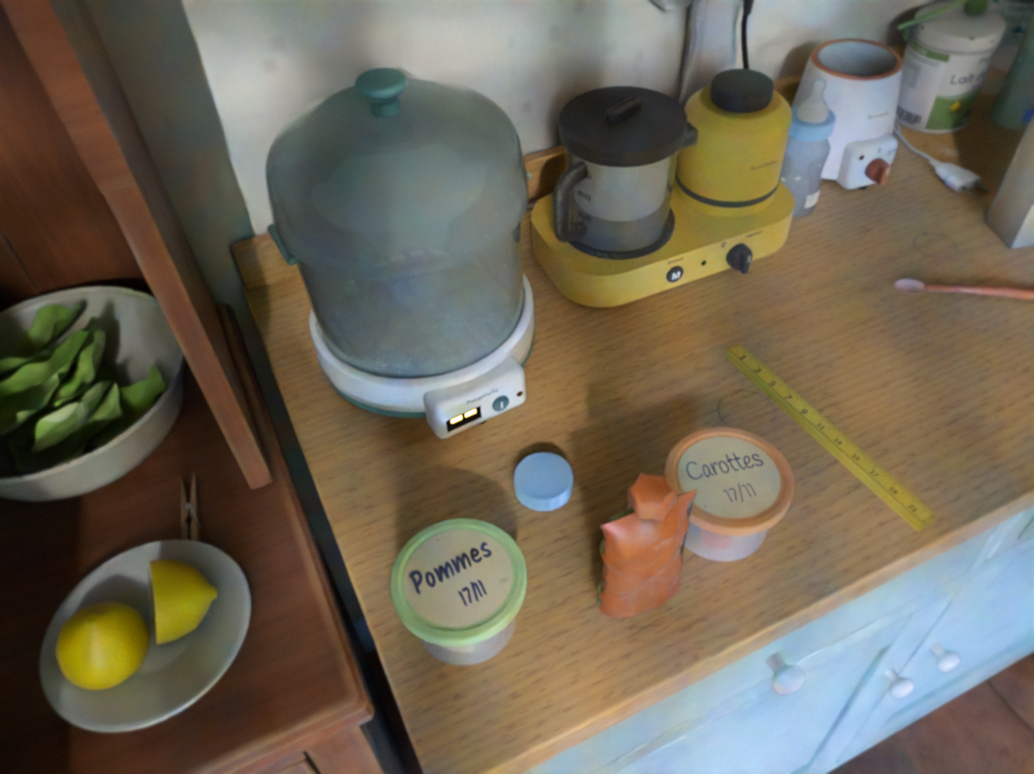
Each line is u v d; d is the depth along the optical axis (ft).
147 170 2.005
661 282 2.732
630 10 2.924
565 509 2.194
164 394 2.123
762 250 2.837
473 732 1.804
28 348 2.366
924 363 2.498
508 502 2.218
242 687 1.899
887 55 3.001
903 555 2.054
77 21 1.628
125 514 2.250
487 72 2.838
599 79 3.061
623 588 1.888
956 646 3.601
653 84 3.187
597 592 2.023
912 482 2.202
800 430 2.342
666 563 1.859
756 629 1.938
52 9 1.270
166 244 1.714
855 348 2.555
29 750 1.822
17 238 2.380
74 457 2.229
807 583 2.013
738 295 2.749
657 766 2.581
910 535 2.092
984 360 2.495
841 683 3.077
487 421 2.419
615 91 2.597
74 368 2.412
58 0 1.403
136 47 2.305
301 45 2.501
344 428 2.426
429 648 1.943
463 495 2.241
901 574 2.114
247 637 1.984
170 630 1.864
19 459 2.321
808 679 2.697
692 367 2.531
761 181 2.712
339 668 1.919
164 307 1.780
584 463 2.297
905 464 2.244
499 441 2.365
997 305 2.658
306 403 2.502
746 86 2.593
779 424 2.360
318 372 2.591
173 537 2.191
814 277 2.794
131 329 2.494
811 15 3.307
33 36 1.284
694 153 2.702
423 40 2.660
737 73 2.653
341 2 2.469
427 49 2.687
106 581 2.047
